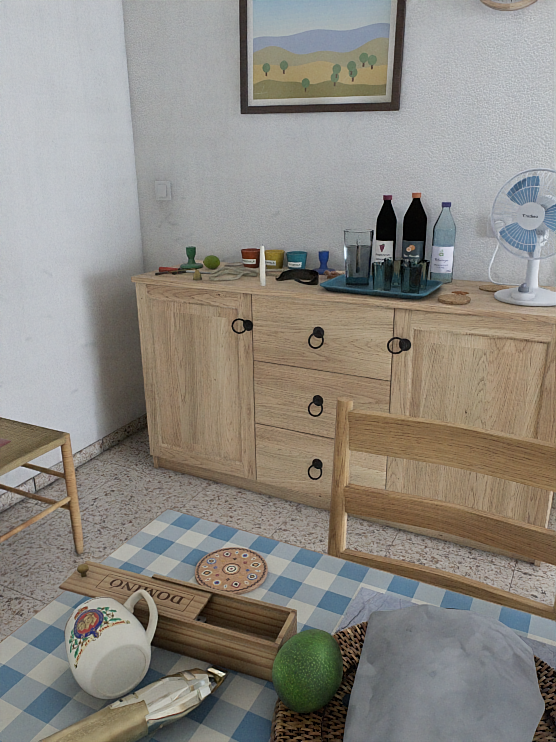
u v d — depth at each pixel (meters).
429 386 2.020
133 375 3.010
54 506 2.016
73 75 2.435
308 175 2.456
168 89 2.629
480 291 2.100
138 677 0.660
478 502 2.060
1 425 2.087
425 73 2.154
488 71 2.064
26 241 2.343
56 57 2.351
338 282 2.240
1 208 2.227
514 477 0.913
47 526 2.311
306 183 2.469
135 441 2.991
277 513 2.374
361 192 2.378
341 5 2.208
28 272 2.371
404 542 2.187
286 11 2.302
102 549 2.171
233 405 2.414
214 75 2.515
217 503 2.448
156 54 2.607
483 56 2.058
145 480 2.630
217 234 2.726
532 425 1.909
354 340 2.094
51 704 0.656
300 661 0.597
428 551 2.136
